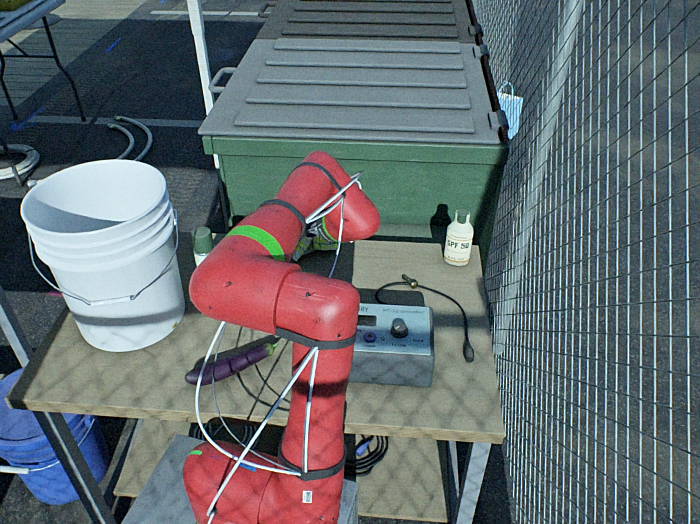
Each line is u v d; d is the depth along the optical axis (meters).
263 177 1.925
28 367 1.393
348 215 1.336
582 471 2.004
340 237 1.299
